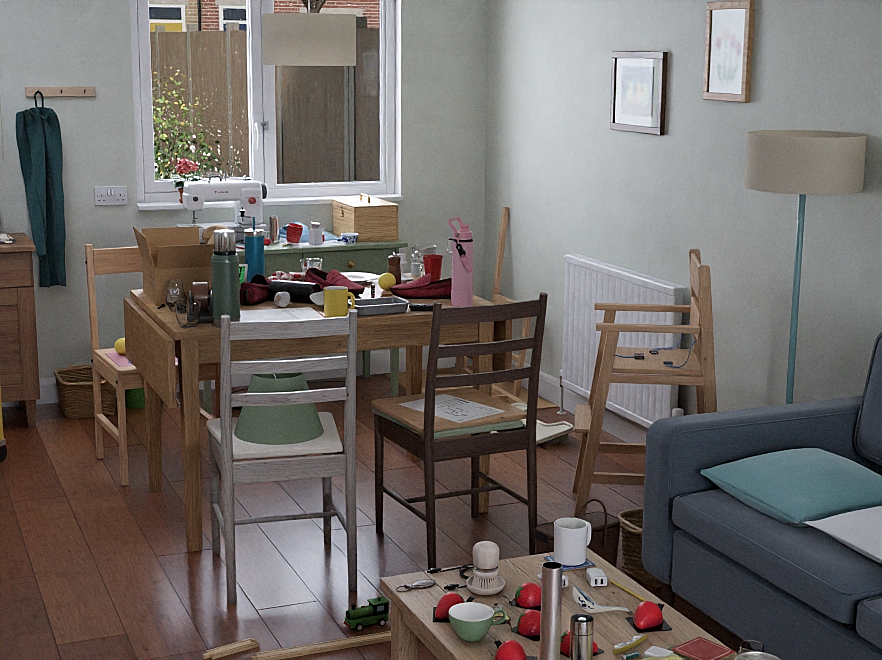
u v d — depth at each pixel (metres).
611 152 5.715
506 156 6.669
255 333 3.894
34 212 6.017
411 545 4.545
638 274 5.486
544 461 5.471
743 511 3.617
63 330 6.260
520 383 6.431
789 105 4.584
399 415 4.389
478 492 4.580
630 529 4.196
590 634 2.669
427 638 2.924
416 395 4.639
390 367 6.448
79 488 5.094
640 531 4.186
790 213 4.621
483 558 3.072
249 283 4.697
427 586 3.131
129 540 4.568
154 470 5.057
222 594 4.129
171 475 5.255
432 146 6.779
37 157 5.987
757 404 4.879
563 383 6.091
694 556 3.738
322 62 4.522
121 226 6.268
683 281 5.272
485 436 4.323
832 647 3.205
